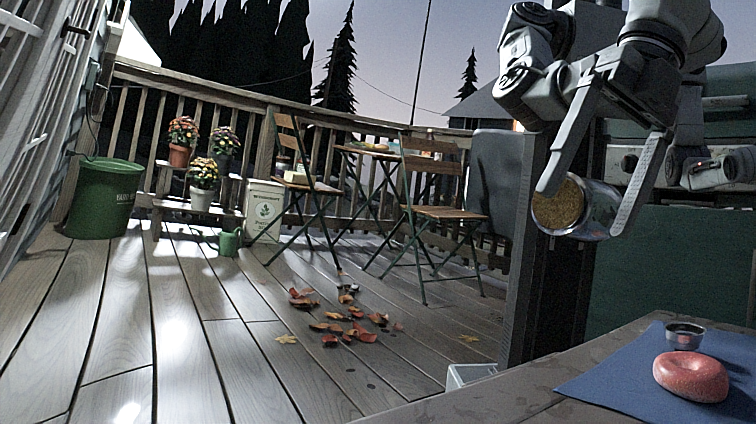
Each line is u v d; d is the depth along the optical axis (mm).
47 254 1505
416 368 1273
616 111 904
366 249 2894
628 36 427
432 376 1225
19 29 643
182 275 1584
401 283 2250
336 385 1083
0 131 728
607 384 412
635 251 1195
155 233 1890
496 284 2476
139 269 1527
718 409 365
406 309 1848
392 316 1727
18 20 622
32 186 1257
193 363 1033
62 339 1056
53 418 839
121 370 968
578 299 926
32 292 1253
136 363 998
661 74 378
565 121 378
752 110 1115
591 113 376
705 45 459
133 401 883
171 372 984
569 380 422
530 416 345
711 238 1054
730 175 634
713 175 702
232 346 1155
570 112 382
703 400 371
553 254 942
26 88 765
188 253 1861
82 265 1459
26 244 1477
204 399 913
